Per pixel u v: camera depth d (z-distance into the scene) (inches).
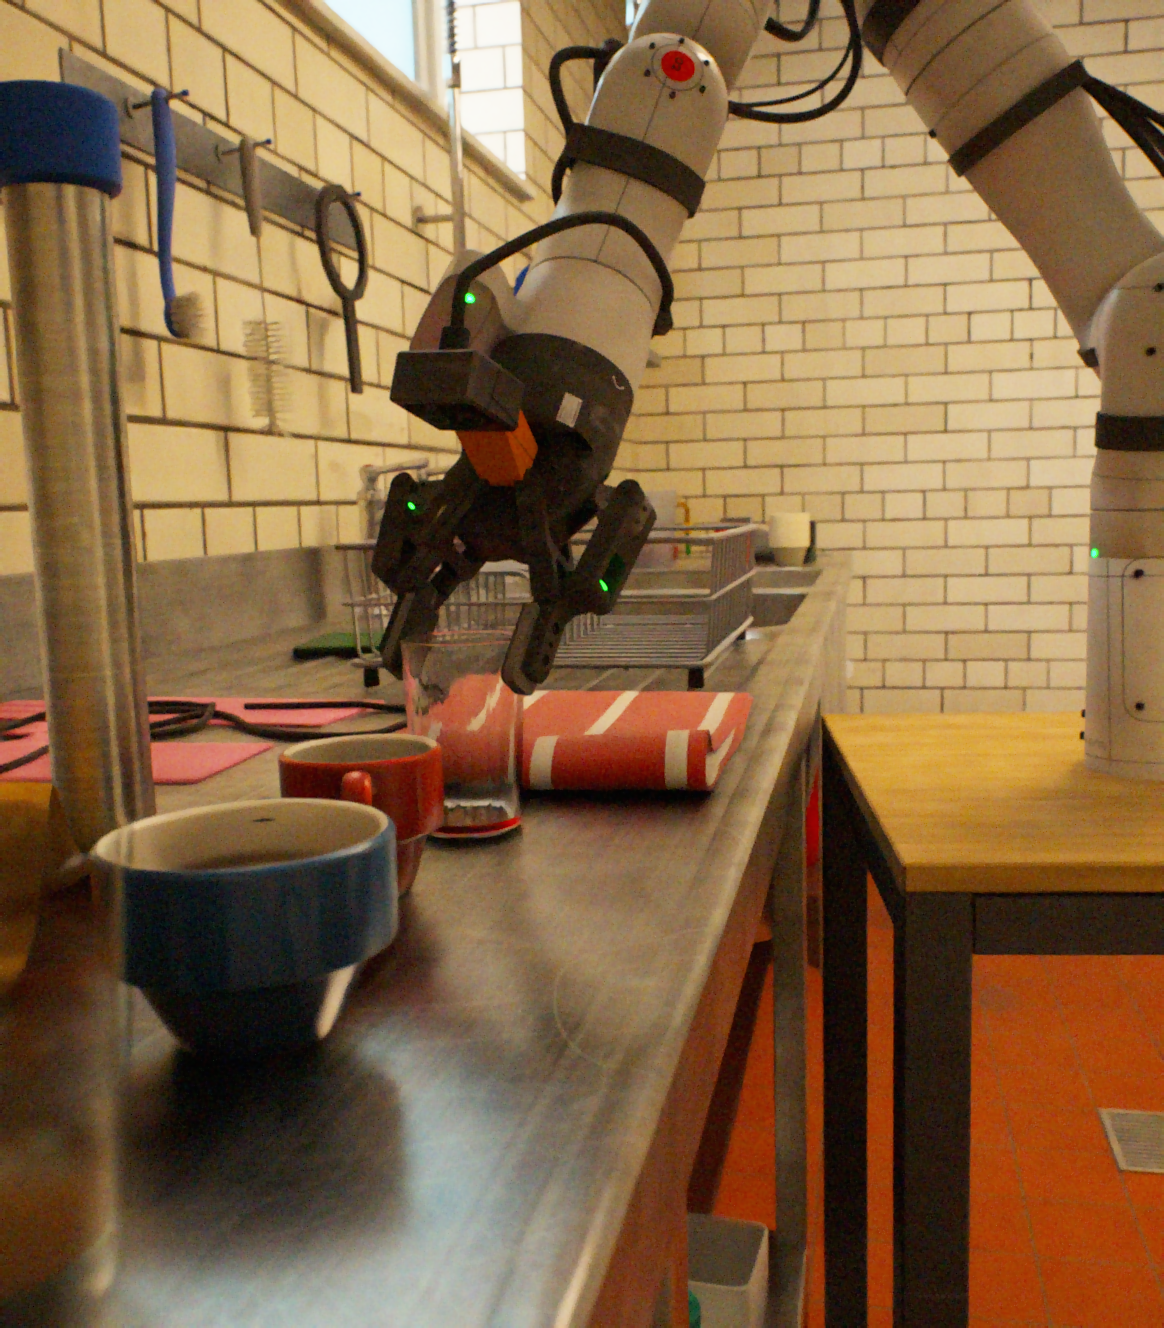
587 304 24.02
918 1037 25.66
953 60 31.03
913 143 148.74
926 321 151.07
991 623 154.15
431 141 85.08
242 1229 10.39
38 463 18.85
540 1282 9.48
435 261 85.87
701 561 123.44
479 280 22.86
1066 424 149.41
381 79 76.34
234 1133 12.00
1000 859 25.33
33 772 28.82
